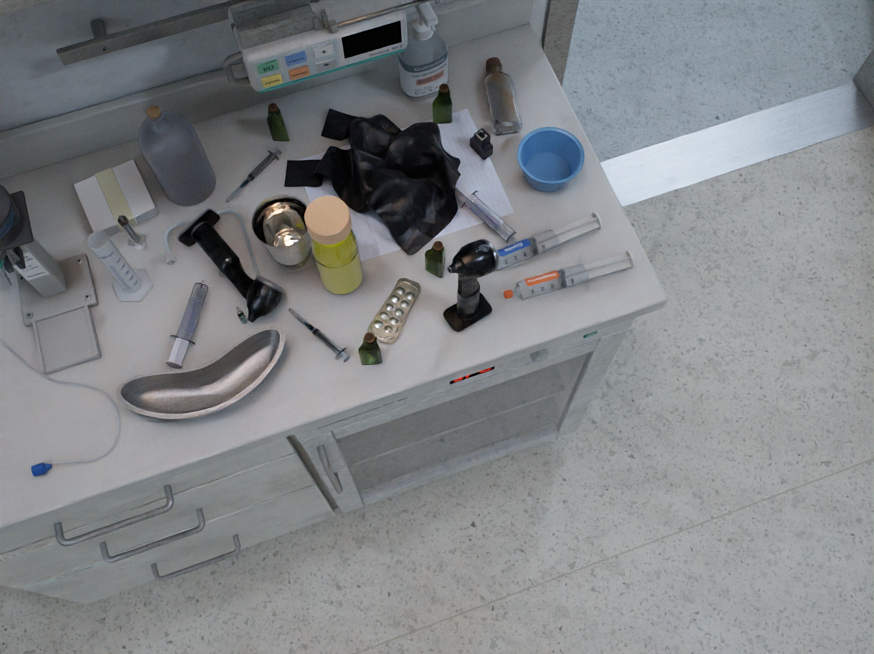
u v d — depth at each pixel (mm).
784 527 2090
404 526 2102
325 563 2072
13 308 1346
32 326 1334
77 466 1251
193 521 1608
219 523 1685
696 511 2107
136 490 1338
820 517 2098
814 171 2460
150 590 2053
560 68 1719
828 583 2040
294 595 2045
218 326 1330
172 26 1231
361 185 1387
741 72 2591
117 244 1386
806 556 2064
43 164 1434
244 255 1375
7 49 1233
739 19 2666
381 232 1388
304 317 1334
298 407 1280
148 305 1345
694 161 2476
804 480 2132
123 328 1331
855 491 2120
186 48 1346
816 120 2523
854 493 2119
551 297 1342
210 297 1349
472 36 1518
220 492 1501
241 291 1312
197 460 1255
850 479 2132
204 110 1451
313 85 1489
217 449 1258
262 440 1273
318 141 1454
